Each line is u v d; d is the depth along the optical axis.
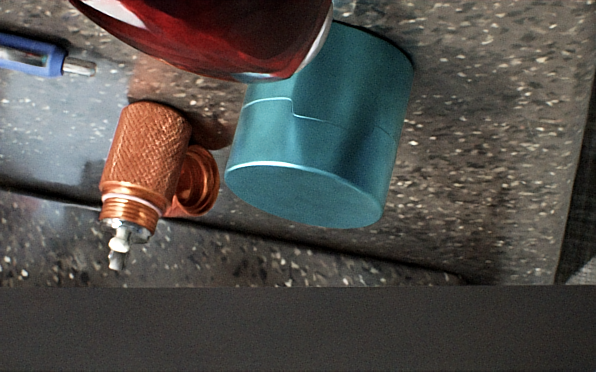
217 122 0.432
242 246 0.520
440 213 0.460
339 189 0.346
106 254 0.524
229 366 0.101
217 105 0.420
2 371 0.100
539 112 0.373
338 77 0.347
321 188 0.348
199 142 0.451
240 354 0.103
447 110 0.385
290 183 0.350
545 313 0.113
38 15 0.390
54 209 0.533
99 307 0.115
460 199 0.444
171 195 0.426
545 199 0.428
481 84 0.366
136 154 0.420
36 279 0.524
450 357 0.102
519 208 0.439
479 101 0.375
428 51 0.356
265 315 0.113
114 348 0.105
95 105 0.443
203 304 0.116
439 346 0.105
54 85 0.435
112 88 0.427
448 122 0.392
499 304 0.115
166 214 0.453
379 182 0.349
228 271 0.517
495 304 0.115
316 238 0.513
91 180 0.512
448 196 0.444
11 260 0.527
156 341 0.106
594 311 0.113
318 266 0.515
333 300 0.117
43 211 0.533
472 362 0.101
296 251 0.517
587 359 0.101
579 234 0.530
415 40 0.352
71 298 0.118
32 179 0.527
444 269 0.511
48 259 0.526
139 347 0.105
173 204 0.446
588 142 0.542
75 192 0.529
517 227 0.455
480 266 0.499
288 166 0.340
